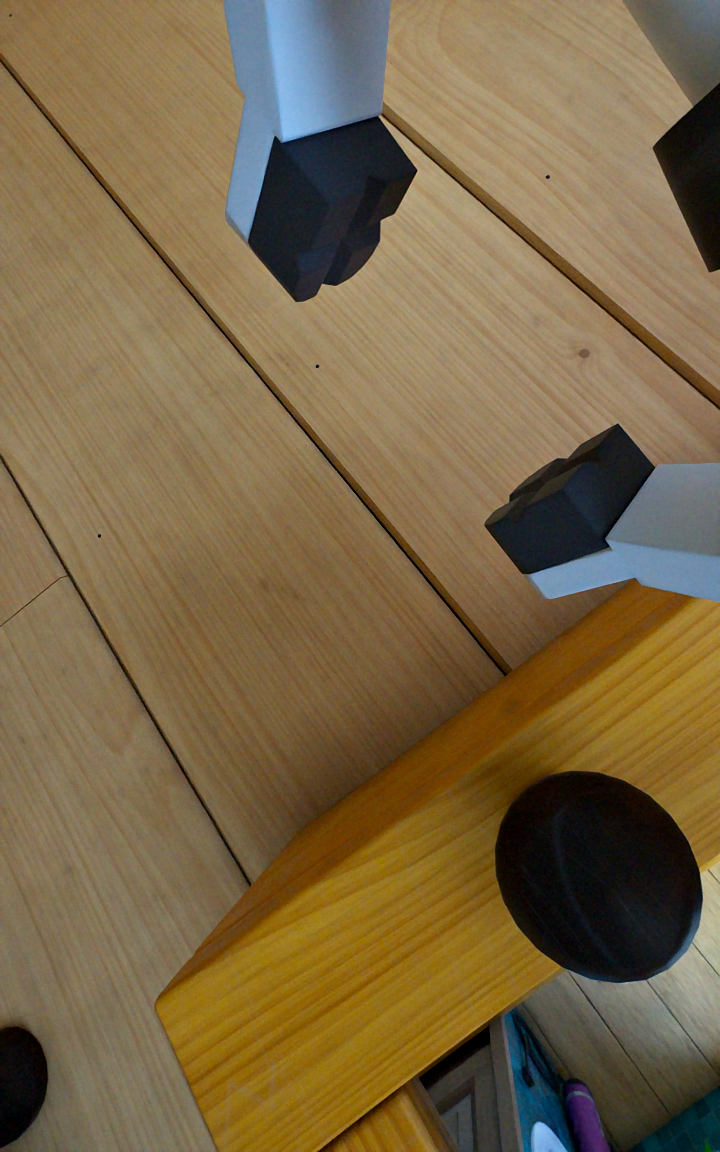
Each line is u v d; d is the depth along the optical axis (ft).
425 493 0.865
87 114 1.190
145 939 0.824
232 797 0.837
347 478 0.907
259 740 0.846
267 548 0.904
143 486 0.979
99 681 0.924
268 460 0.935
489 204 0.949
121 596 0.946
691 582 0.182
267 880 0.558
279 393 0.962
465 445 0.866
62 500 1.012
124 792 0.876
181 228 1.077
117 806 0.874
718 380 0.802
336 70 0.185
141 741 0.887
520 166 0.941
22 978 0.853
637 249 0.867
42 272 1.133
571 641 0.619
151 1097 0.780
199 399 0.989
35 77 1.244
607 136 0.916
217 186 1.077
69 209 1.150
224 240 1.048
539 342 0.872
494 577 0.817
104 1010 0.817
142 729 0.890
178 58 1.163
